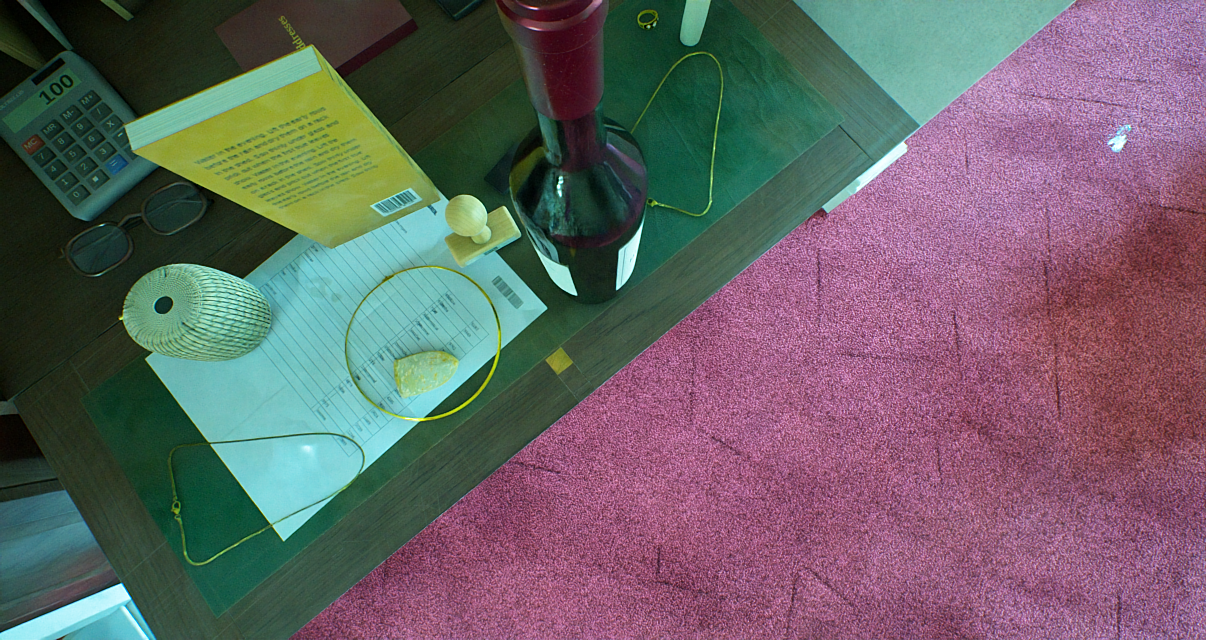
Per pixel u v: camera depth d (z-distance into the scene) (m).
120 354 0.410
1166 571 1.042
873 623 1.038
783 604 1.048
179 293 0.340
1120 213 1.167
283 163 0.298
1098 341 1.121
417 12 0.455
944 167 1.195
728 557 1.065
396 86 0.444
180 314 0.337
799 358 1.129
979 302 1.141
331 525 0.385
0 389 0.408
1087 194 1.176
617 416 1.118
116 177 0.422
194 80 0.449
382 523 0.385
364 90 0.444
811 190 0.420
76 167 0.420
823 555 1.062
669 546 1.071
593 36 0.128
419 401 0.398
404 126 0.438
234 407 0.401
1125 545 1.052
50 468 0.612
